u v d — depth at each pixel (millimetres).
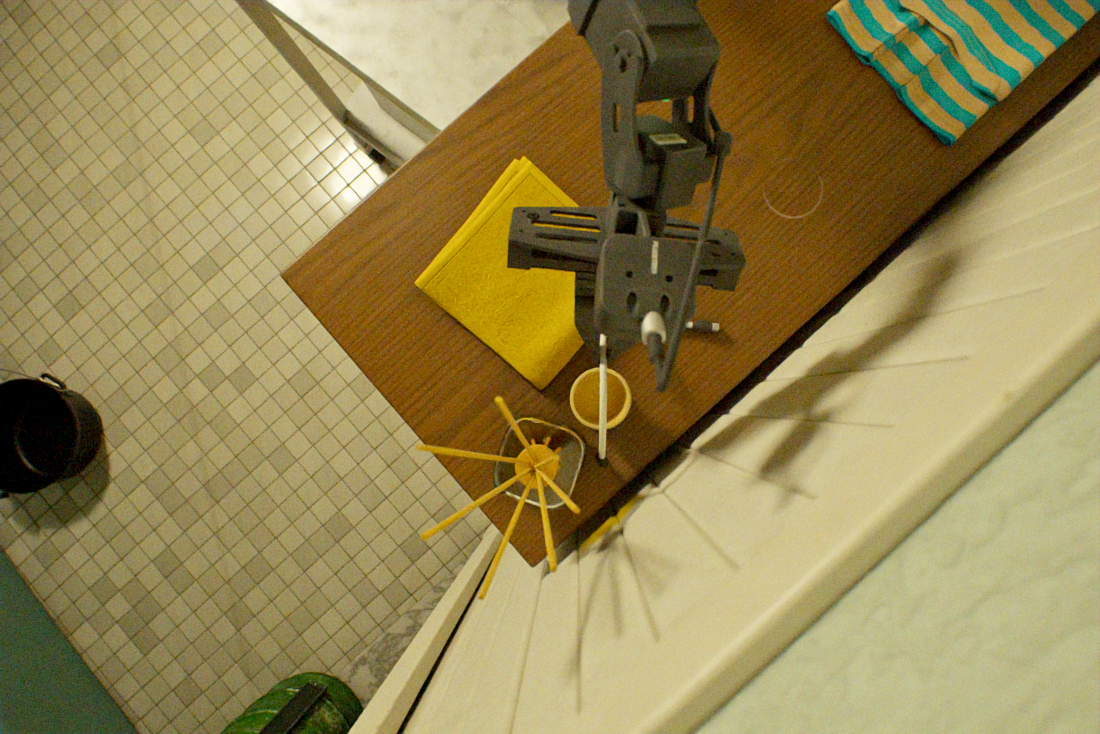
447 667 499
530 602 469
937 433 181
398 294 517
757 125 520
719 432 471
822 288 515
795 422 343
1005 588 128
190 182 1366
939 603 139
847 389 326
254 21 858
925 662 128
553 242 347
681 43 277
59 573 1335
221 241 1361
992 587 131
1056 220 299
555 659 314
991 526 148
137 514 1339
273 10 726
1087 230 259
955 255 386
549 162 520
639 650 245
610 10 284
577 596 393
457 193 520
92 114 1373
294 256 1358
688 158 303
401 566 1331
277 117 1370
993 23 512
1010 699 106
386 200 520
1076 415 158
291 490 1339
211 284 1357
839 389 336
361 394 1346
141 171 1367
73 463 1269
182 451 1344
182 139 1370
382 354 515
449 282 505
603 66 294
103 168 1368
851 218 517
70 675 1268
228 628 1329
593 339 410
